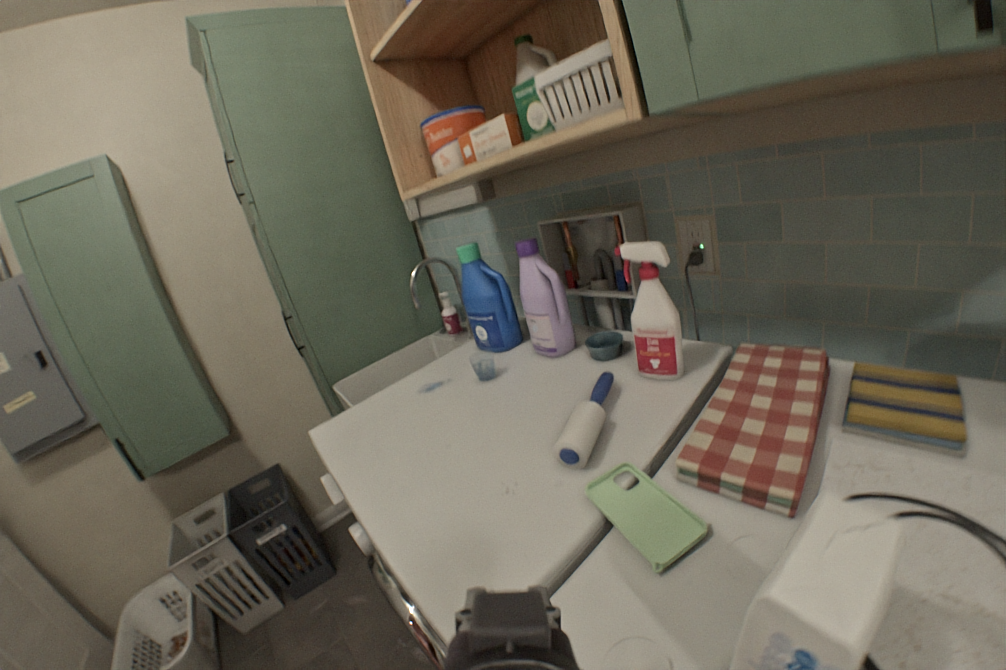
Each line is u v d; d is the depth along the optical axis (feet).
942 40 0.571
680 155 2.264
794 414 1.380
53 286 2.889
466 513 1.586
